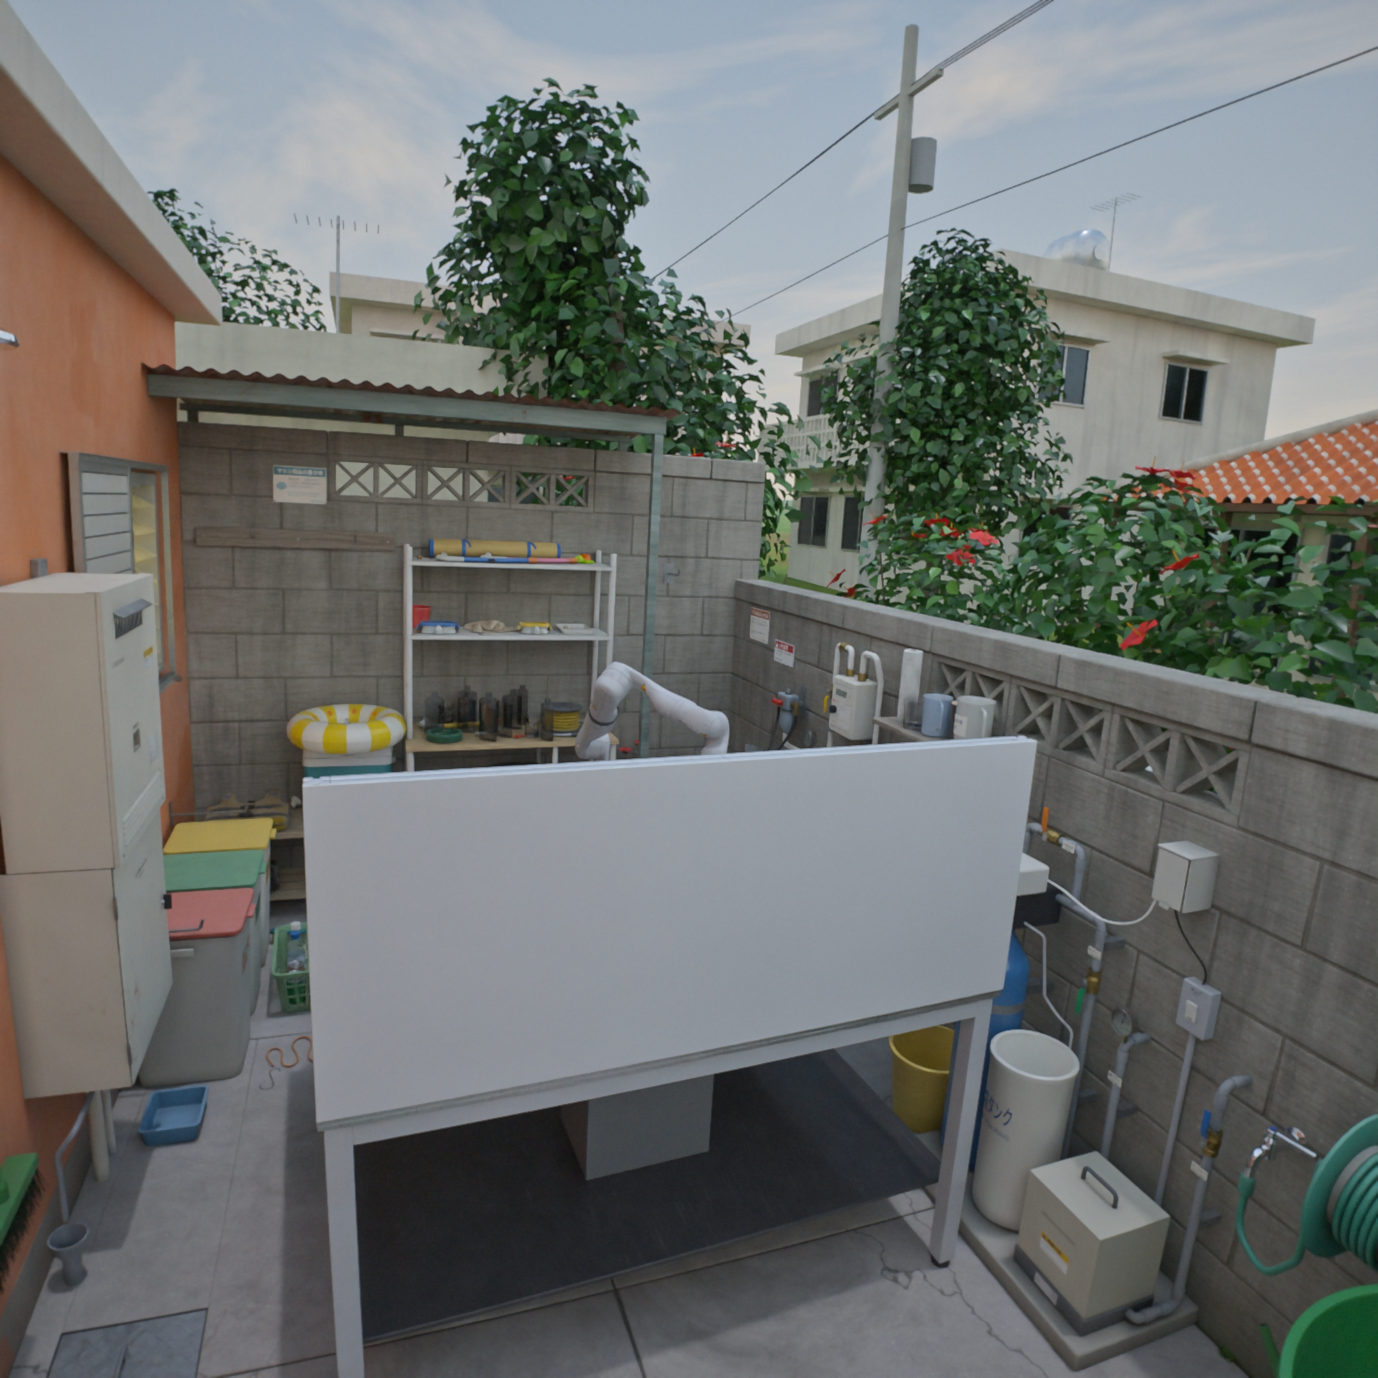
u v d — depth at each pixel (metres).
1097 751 2.341
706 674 4.636
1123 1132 2.226
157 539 3.242
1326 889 1.738
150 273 2.820
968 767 1.843
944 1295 2.071
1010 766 1.889
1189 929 2.046
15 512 1.923
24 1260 1.839
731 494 4.494
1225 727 1.940
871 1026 1.899
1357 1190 1.410
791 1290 2.070
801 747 3.929
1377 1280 1.618
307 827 1.356
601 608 4.376
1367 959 1.658
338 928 1.403
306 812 1.351
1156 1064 2.132
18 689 1.749
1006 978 2.315
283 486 3.787
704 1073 1.752
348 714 3.934
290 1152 2.418
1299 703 1.834
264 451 3.743
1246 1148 1.896
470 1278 1.786
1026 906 2.318
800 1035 1.815
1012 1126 2.172
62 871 1.883
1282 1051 1.826
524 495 4.160
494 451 4.048
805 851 1.724
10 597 1.714
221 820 3.579
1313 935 1.763
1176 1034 2.077
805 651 3.885
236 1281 1.989
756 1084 2.486
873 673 3.362
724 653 4.648
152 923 2.199
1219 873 1.972
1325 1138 1.728
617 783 1.543
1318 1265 1.731
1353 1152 1.453
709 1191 2.070
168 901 2.309
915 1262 2.167
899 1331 1.968
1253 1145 1.880
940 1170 2.137
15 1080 1.852
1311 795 1.768
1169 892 1.992
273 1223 2.167
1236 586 3.036
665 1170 2.132
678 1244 1.908
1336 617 2.256
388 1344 1.864
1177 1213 2.063
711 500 4.464
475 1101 1.560
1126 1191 2.014
